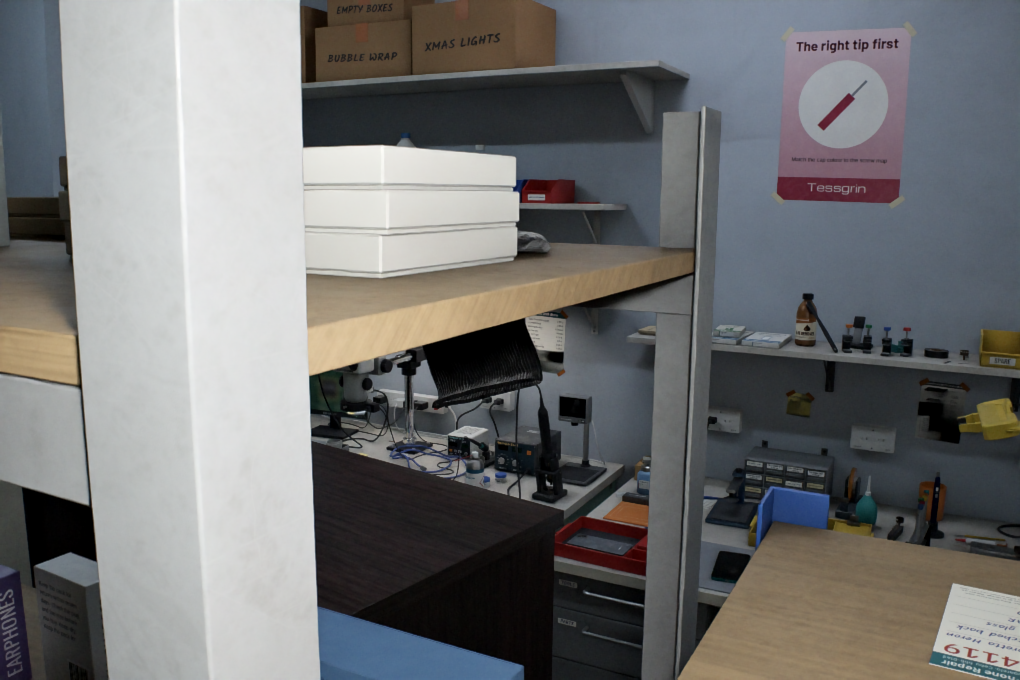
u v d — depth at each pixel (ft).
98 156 0.563
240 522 0.600
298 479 0.652
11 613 2.301
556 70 8.216
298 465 0.650
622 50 8.891
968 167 7.576
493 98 9.652
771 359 8.645
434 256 1.134
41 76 9.437
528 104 9.467
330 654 1.868
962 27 7.430
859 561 1.501
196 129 0.536
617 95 8.987
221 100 0.552
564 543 7.327
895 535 7.417
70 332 0.632
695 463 1.687
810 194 8.241
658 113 8.815
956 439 7.941
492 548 5.262
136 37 0.531
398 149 1.049
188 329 0.547
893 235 7.951
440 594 4.929
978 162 7.532
